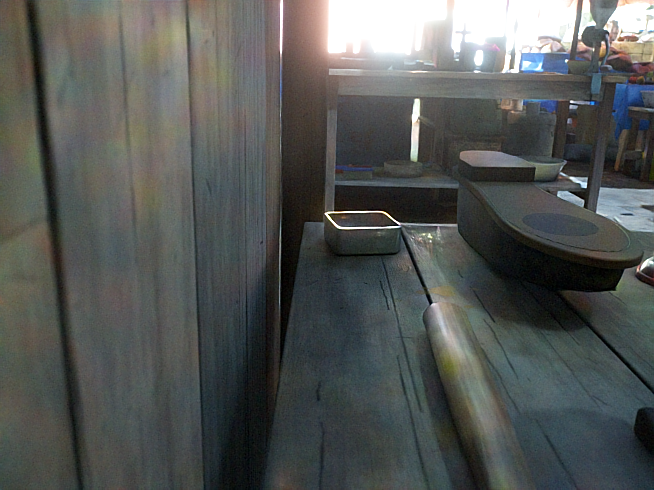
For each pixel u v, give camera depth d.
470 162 0.639
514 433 0.294
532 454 0.311
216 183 0.331
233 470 0.427
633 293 0.539
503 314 0.487
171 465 0.248
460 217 0.662
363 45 3.674
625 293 0.538
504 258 0.522
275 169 0.704
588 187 3.119
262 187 0.568
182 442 0.267
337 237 0.615
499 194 0.584
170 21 0.228
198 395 0.299
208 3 0.297
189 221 0.268
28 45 0.121
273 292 0.723
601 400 0.364
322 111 0.755
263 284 0.602
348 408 0.348
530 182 0.632
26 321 0.124
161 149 0.220
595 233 0.484
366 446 0.314
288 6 0.721
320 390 0.366
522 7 13.049
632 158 4.841
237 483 0.450
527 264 0.489
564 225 0.500
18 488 0.122
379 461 0.302
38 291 0.128
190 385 0.280
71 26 0.141
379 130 3.745
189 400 0.279
